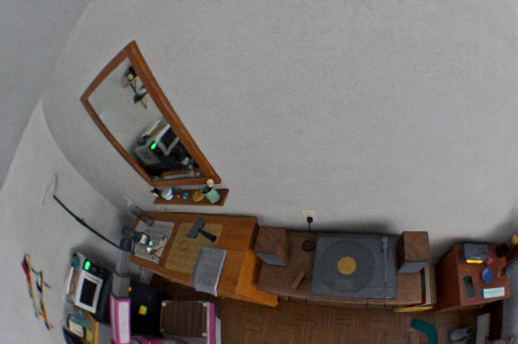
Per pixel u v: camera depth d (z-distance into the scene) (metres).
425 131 0.545
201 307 1.504
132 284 1.373
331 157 0.724
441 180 0.701
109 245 1.550
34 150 0.453
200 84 0.529
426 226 1.007
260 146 0.732
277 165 0.808
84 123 0.666
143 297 1.468
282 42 0.407
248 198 1.056
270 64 0.463
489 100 0.373
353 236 1.164
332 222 1.128
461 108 0.438
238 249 1.089
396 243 1.077
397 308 1.318
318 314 1.556
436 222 0.957
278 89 0.527
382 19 0.311
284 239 1.084
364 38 0.365
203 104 0.594
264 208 1.118
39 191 0.651
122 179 1.120
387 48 0.372
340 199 0.933
